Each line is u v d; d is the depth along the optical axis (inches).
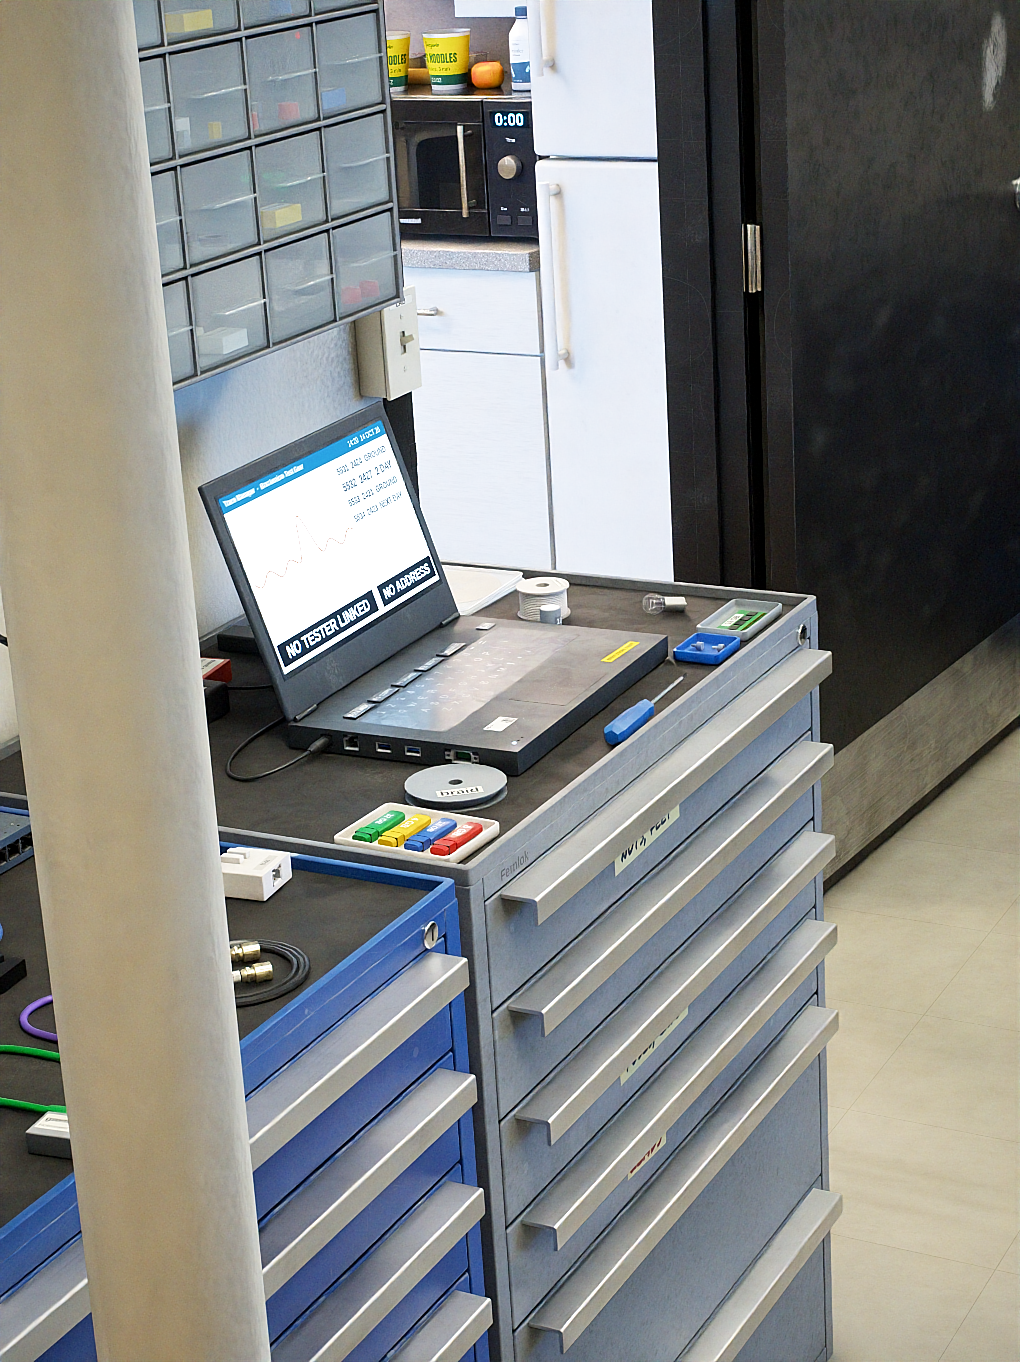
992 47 172.64
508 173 192.50
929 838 175.25
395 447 105.01
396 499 104.24
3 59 7.90
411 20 216.75
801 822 109.26
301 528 98.36
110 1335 9.46
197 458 106.20
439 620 105.08
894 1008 152.11
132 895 8.82
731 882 103.12
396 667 100.76
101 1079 9.07
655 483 190.59
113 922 8.84
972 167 172.46
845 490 162.04
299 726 95.24
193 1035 9.06
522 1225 89.63
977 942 159.79
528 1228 90.08
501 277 194.52
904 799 176.35
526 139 191.90
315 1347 75.85
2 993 77.60
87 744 8.63
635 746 93.71
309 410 113.26
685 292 154.82
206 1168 9.23
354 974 77.68
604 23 181.07
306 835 87.87
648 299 186.16
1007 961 157.10
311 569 98.35
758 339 155.89
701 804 99.62
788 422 154.71
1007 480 185.07
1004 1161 135.21
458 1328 83.54
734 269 152.89
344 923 80.99
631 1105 96.61
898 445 168.06
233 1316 9.47
